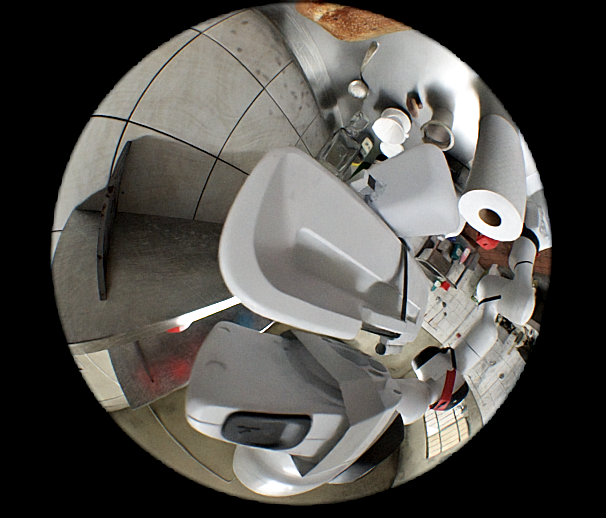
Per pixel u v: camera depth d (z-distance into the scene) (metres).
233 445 0.402
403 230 0.095
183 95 0.093
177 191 0.205
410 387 0.154
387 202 0.087
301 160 0.054
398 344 0.102
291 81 0.193
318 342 0.084
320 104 0.278
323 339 0.104
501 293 0.135
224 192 0.302
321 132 0.400
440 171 0.053
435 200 0.057
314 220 0.054
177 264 0.150
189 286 0.138
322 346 0.078
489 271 0.948
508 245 0.500
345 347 0.101
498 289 0.150
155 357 0.189
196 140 0.172
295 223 0.050
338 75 0.193
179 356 0.241
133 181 0.119
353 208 0.065
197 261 0.181
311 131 0.367
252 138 0.258
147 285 0.097
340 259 0.061
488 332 0.134
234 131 0.215
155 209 0.184
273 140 0.302
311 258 0.054
